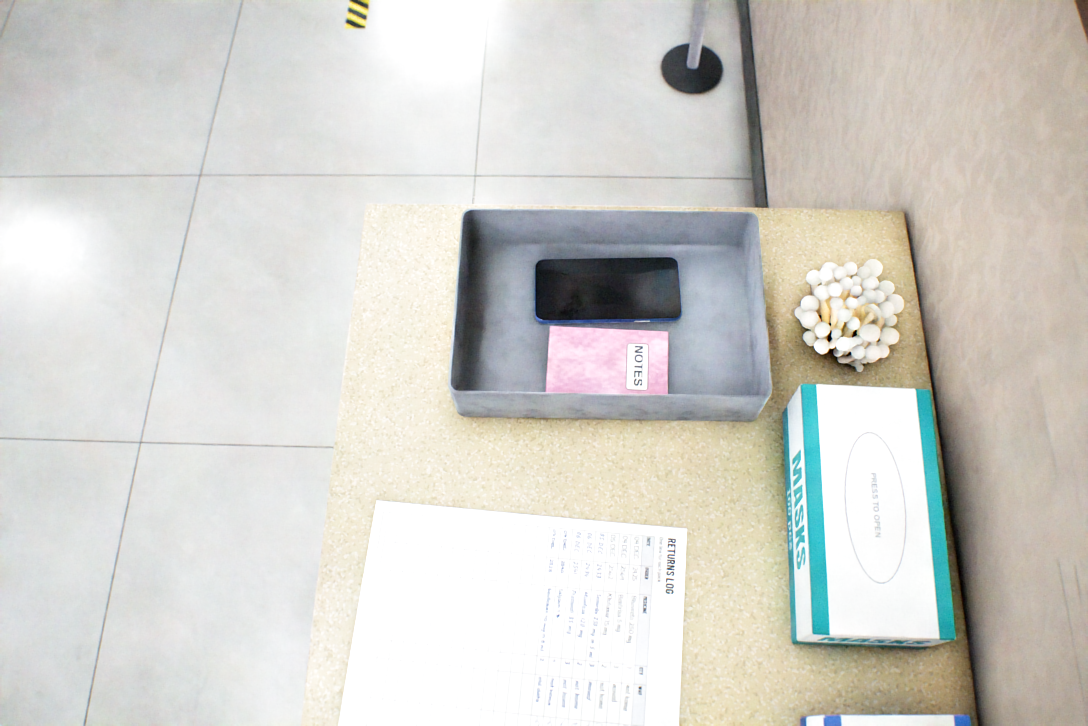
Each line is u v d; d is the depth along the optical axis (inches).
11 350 68.74
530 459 34.22
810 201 55.30
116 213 73.75
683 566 32.37
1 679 58.56
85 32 82.28
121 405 66.65
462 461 34.24
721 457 34.09
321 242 72.10
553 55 79.58
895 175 40.04
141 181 75.02
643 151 75.09
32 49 81.63
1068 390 25.24
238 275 71.02
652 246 37.74
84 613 60.34
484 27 81.13
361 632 31.64
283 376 67.35
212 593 60.81
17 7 83.97
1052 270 26.23
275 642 59.40
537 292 36.58
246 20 82.23
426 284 37.41
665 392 34.56
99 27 82.48
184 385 67.21
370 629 31.67
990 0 30.28
